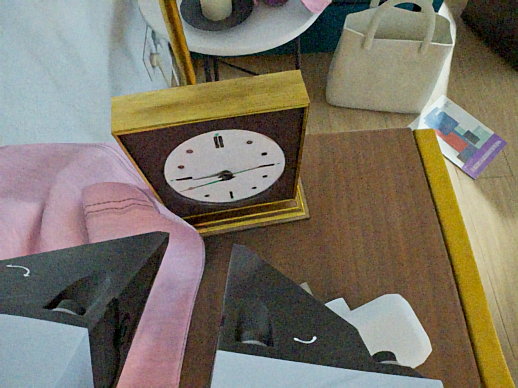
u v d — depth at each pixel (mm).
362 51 1058
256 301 87
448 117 1258
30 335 57
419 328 162
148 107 146
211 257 238
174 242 223
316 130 1242
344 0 1114
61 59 518
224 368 60
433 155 271
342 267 235
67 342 57
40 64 463
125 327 85
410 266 235
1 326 57
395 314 163
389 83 1143
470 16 1413
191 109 146
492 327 220
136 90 862
